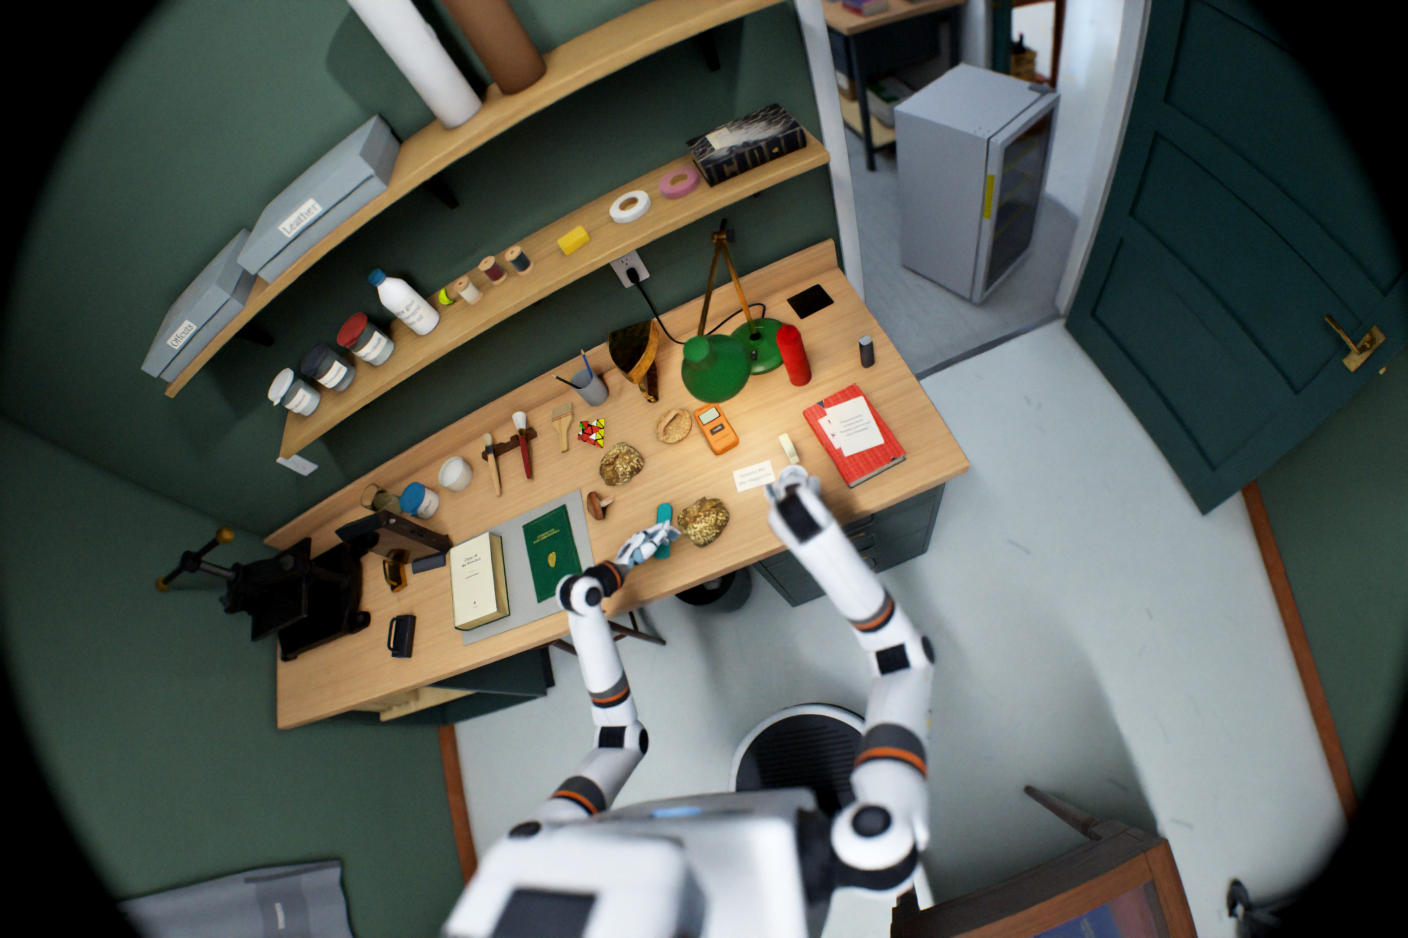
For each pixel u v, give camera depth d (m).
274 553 1.637
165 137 0.566
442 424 1.467
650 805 0.635
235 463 1.280
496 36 0.597
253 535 1.572
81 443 0.951
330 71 0.633
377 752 1.696
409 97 0.729
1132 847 0.647
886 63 2.249
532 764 1.963
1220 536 1.467
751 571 2.021
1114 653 1.473
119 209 0.609
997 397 1.977
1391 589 0.762
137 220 0.649
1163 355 1.466
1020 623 1.626
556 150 0.914
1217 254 1.054
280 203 0.716
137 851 0.726
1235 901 0.918
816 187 1.155
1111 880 0.601
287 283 0.746
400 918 1.372
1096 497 1.695
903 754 0.570
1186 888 1.057
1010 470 1.847
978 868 1.348
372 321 1.095
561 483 1.344
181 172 0.633
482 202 0.956
